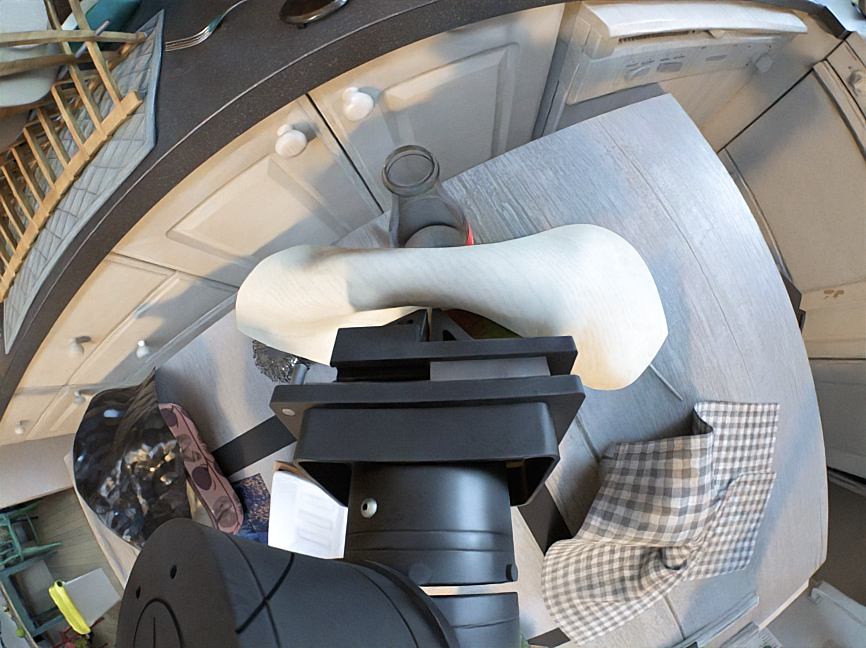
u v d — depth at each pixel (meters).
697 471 0.186
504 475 0.107
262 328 0.221
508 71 0.338
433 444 0.096
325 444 0.097
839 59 0.201
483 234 0.337
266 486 0.349
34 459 0.692
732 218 0.308
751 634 0.245
